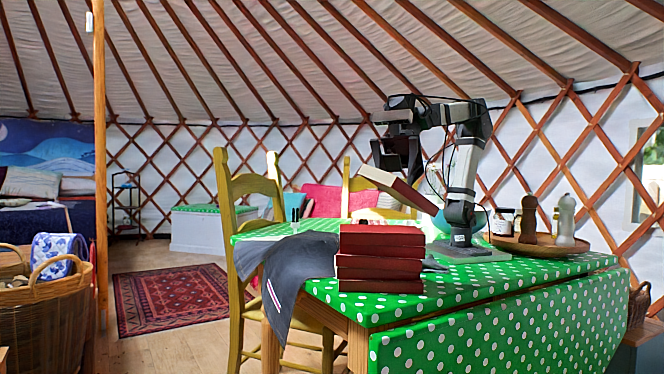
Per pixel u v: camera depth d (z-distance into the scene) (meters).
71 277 1.650
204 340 2.170
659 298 1.861
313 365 1.923
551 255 1.151
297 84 3.963
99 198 2.222
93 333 2.202
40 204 3.280
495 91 2.931
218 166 1.429
